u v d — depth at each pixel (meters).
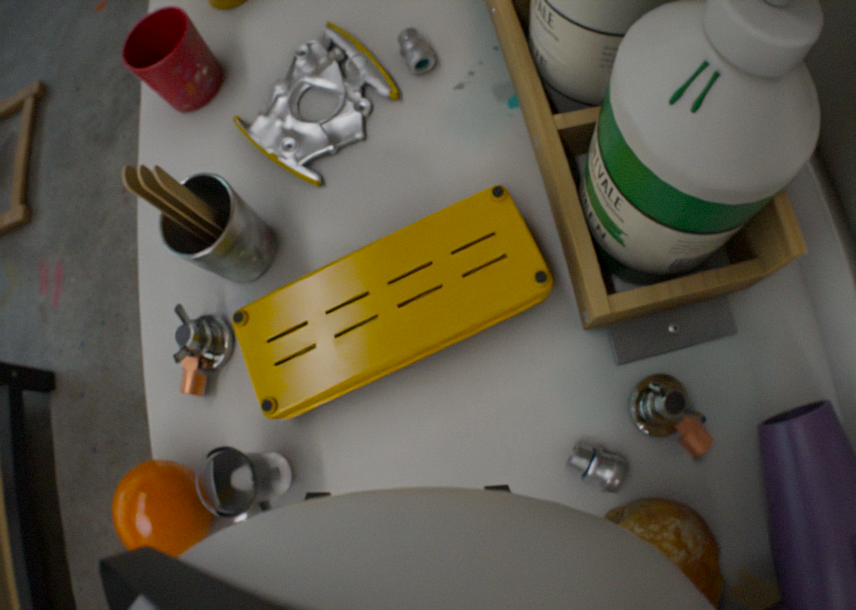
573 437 0.373
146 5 1.747
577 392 0.380
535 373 0.387
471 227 0.370
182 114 0.484
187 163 0.469
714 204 0.239
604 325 0.385
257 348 0.371
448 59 0.456
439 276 0.366
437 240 0.372
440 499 0.054
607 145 0.276
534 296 0.357
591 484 0.364
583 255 0.351
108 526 1.317
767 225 0.317
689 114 0.213
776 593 0.325
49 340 1.475
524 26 0.451
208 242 0.395
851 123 0.291
